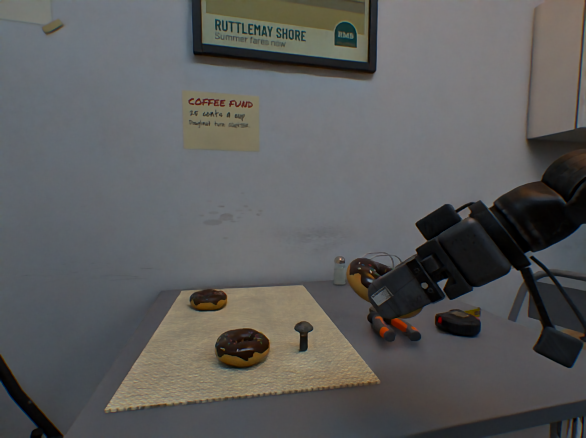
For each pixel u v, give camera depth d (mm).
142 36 808
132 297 852
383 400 376
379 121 984
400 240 1035
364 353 495
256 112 890
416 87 1005
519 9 1073
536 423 363
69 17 767
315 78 924
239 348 438
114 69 799
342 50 929
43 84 765
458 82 1040
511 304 1168
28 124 764
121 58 801
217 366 447
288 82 906
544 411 365
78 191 801
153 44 816
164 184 849
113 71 799
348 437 316
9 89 750
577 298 859
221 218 892
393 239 1029
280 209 930
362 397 382
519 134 1115
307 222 954
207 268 893
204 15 832
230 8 846
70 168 793
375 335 564
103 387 403
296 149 928
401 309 274
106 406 365
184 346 511
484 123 1077
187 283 883
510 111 1098
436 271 265
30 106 762
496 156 1099
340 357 474
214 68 856
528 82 1106
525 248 257
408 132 1011
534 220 245
